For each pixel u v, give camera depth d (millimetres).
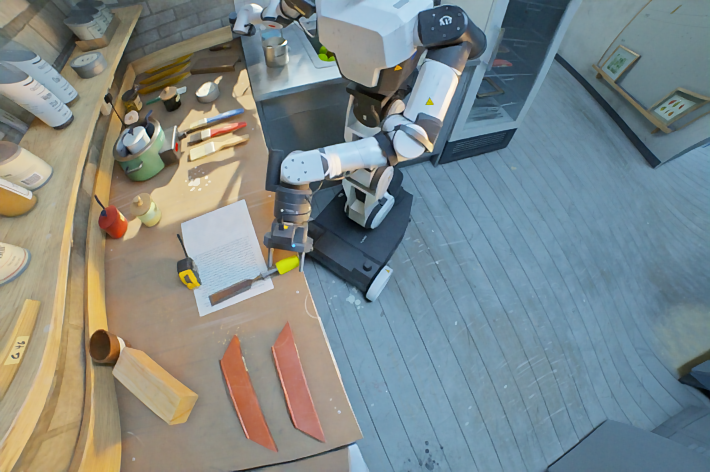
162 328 686
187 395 562
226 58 1212
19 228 400
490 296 1702
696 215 2145
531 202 2050
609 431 1167
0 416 276
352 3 584
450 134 1855
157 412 507
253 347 687
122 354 558
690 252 1918
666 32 2074
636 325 1586
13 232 396
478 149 2124
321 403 634
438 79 601
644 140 2468
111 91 983
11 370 292
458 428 1339
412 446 1296
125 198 871
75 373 496
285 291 760
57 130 535
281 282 771
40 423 423
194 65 1193
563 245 1889
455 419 1364
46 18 706
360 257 1582
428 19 558
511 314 1650
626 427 1142
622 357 1478
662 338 1538
